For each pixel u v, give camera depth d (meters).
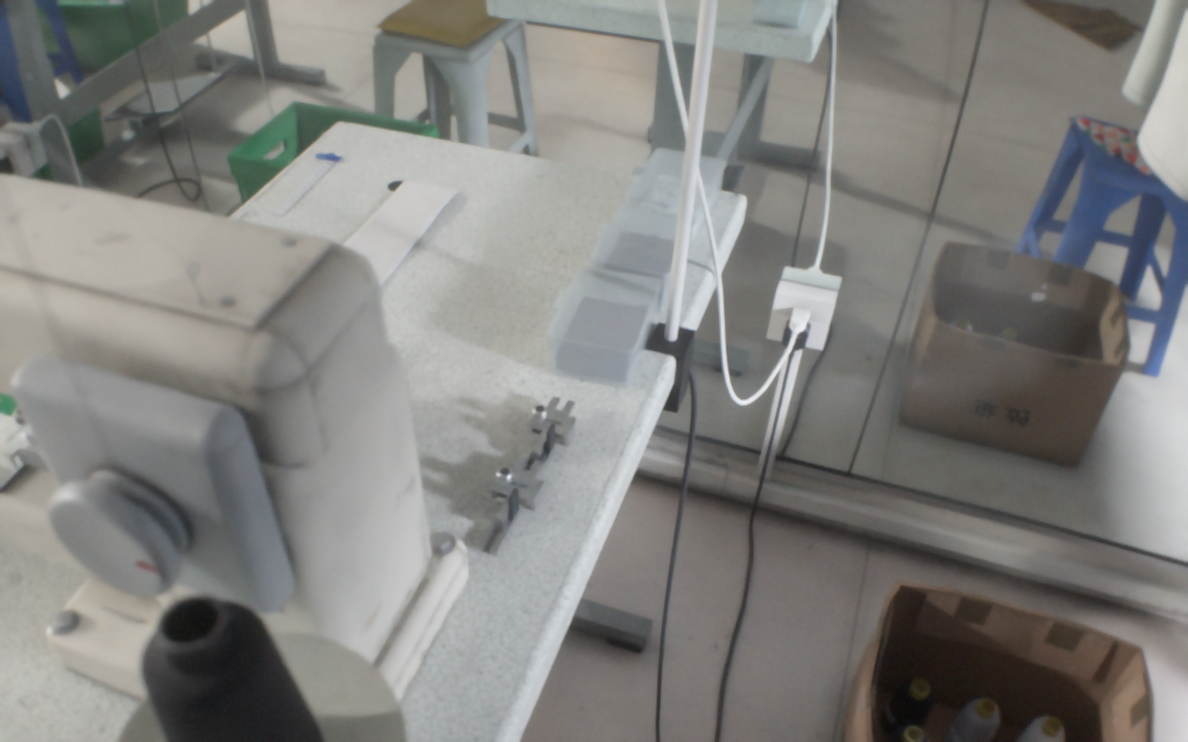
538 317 0.944
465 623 0.688
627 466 0.804
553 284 0.982
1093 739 1.348
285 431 0.438
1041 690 1.388
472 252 1.025
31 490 0.646
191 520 0.440
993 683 1.417
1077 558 1.584
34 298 0.445
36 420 0.432
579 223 1.063
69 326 0.441
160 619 0.347
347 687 0.454
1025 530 1.588
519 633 0.682
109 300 0.436
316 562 0.493
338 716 0.447
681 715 1.482
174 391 0.414
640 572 1.677
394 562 0.584
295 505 0.460
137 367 0.440
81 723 0.634
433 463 0.802
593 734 1.460
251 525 0.437
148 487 0.430
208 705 0.344
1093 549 1.558
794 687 1.515
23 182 0.508
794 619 1.605
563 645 1.572
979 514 1.600
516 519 0.757
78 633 0.625
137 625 0.629
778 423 1.614
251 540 0.442
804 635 1.583
